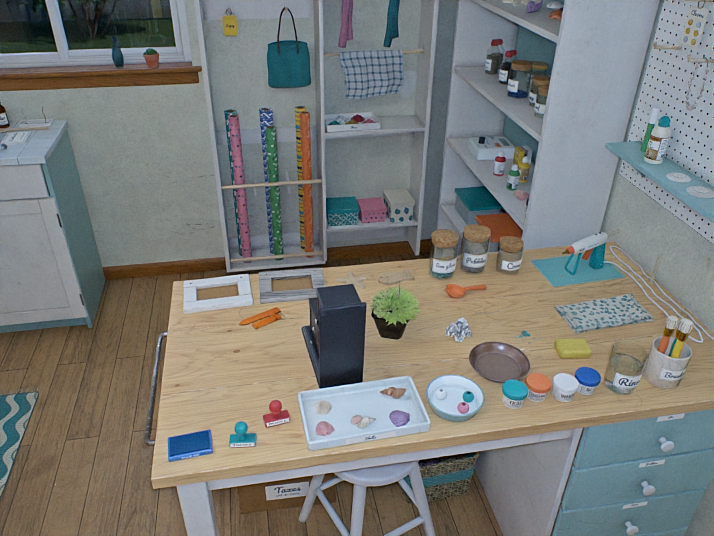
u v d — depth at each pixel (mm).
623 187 1991
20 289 2653
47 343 2738
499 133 2829
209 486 1319
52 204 2471
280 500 2007
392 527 1979
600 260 1868
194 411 1373
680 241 1748
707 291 1661
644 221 1900
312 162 3046
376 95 2817
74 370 2591
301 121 2772
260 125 2829
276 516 2009
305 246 3133
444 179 2905
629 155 1750
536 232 2076
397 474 1612
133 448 2241
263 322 1642
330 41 2751
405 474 1627
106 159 2849
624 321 1655
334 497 2040
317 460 1279
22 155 2357
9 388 2496
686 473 1586
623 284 1824
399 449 1309
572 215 2066
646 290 1798
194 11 2583
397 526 1982
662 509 1659
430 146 3119
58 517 1997
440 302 1737
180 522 1986
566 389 1381
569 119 1870
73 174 2761
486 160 2569
